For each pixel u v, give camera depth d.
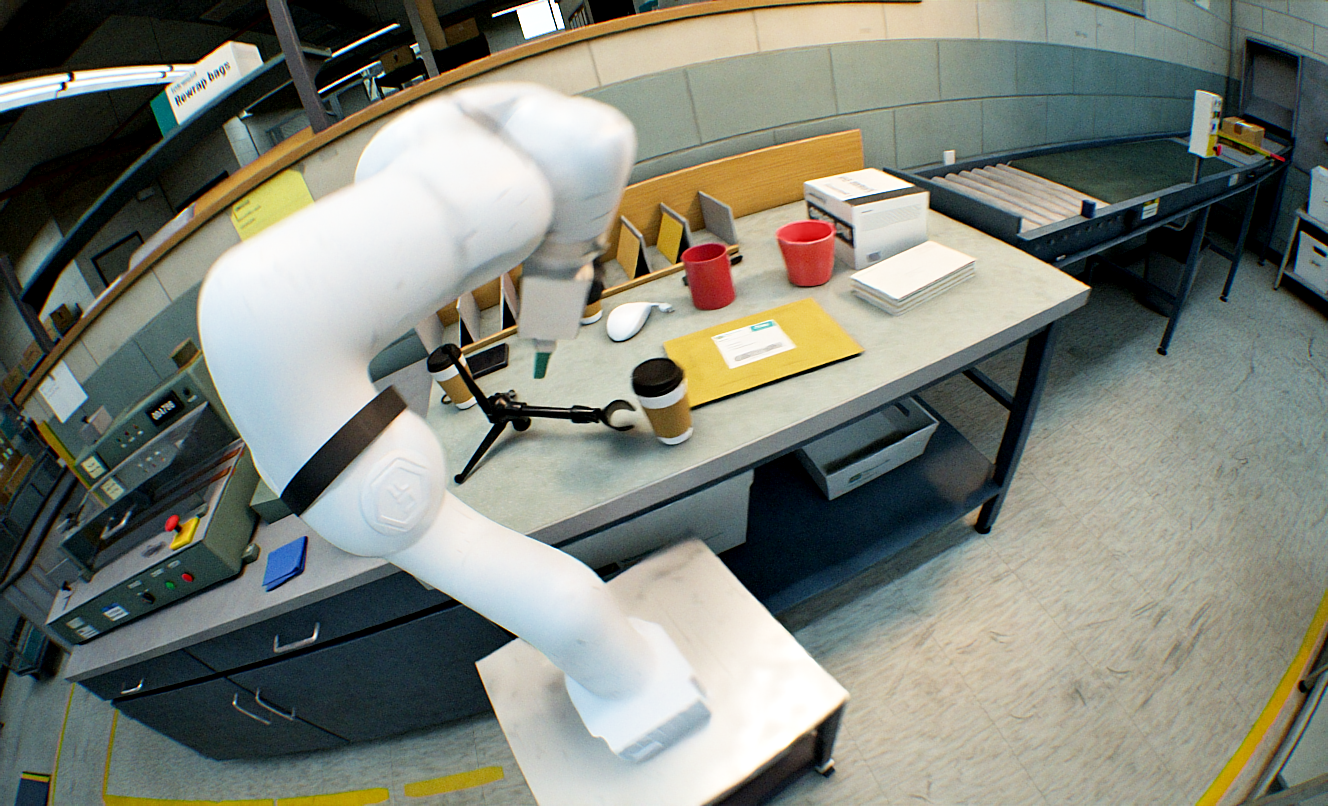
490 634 0.866
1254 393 1.221
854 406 0.646
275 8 0.646
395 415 0.201
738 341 0.755
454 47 3.530
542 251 0.346
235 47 0.698
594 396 0.758
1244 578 0.809
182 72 1.919
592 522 0.604
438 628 0.807
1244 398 1.227
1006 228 0.873
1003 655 0.979
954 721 0.902
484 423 0.769
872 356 0.691
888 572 1.245
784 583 1.067
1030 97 1.269
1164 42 1.236
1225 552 0.894
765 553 1.137
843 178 0.933
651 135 1.048
